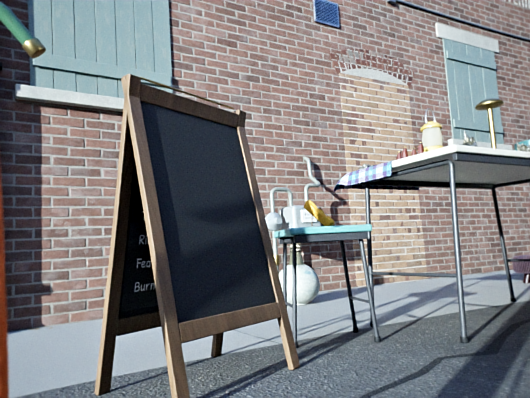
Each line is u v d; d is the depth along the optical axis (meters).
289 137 3.792
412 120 4.635
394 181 2.287
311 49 4.048
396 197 4.362
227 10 3.637
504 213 5.234
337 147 4.062
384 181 2.250
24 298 2.638
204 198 1.321
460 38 5.209
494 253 5.035
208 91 3.449
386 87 4.492
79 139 2.911
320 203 3.872
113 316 1.250
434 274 1.757
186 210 1.248
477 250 4.887
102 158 2.971
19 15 2.834
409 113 4.624
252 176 1.537
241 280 1.325
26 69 2.810
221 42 3.565
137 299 1.315
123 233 1.248
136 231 1.289
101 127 2.993
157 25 3.289
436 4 5.082
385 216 4.252
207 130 1.441
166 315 1.074
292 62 3.916
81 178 2.885
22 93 2.728
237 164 1.504
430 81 4.864
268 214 3.345
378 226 4.186
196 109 1.414
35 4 2.880
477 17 5.457
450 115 4.956
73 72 2.937
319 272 3.765
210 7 3.557
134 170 1.265
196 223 1.261
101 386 1.243
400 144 4.491
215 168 1.407
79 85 2.947
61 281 2.749
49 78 2.859
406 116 4.590
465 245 4.798
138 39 3.197
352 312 1.914
